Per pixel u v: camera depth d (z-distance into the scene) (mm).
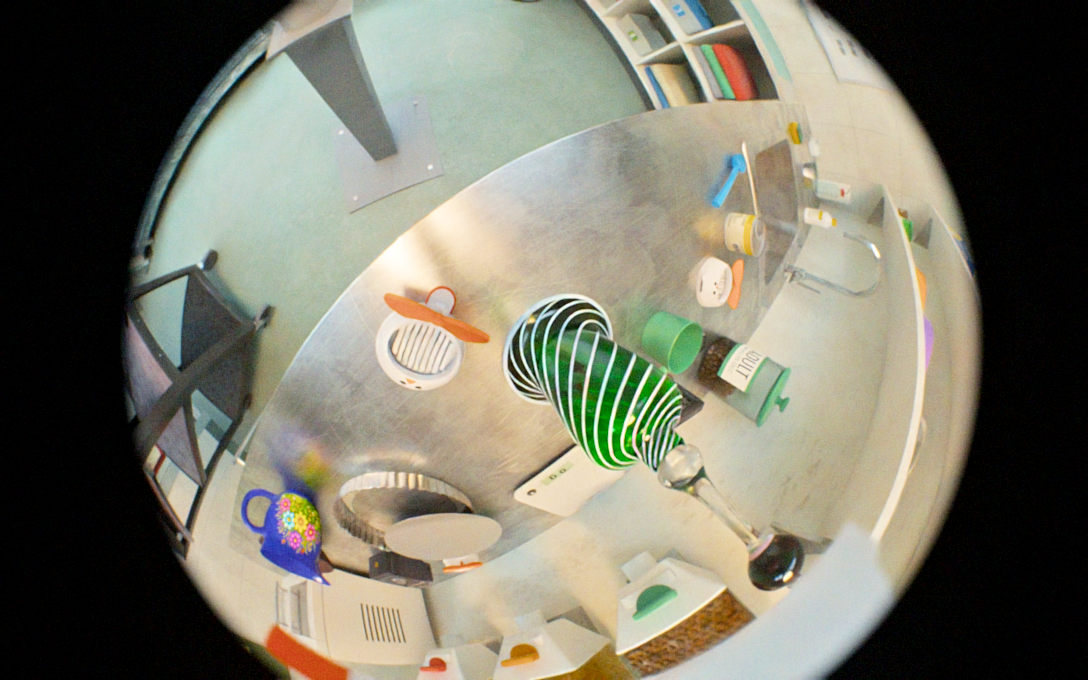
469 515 308
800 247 559
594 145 199
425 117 636
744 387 361
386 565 274
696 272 342
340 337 174
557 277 248
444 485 289
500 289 228
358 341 184
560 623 250
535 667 144
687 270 330
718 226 326
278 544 95
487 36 495
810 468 277
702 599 154
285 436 165
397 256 174
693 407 324
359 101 251
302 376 163
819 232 611
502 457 322
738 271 338
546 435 340
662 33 560
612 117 944
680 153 240
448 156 776
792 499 267
